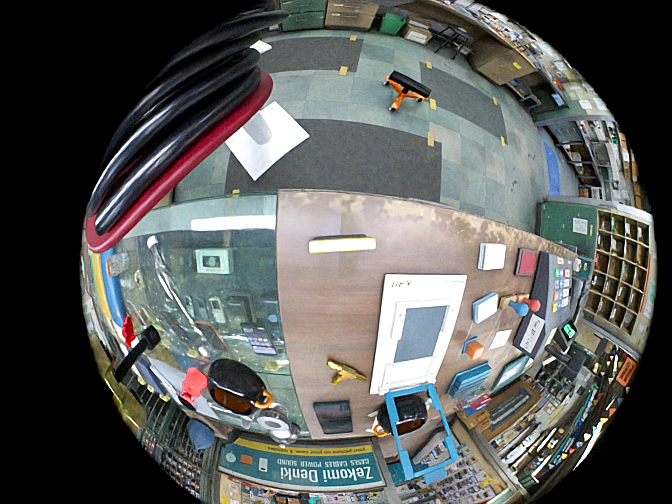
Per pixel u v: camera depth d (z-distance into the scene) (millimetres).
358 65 771
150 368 163
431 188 1158
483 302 284
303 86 764
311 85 774
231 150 782
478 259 275
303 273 219
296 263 214
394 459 2546
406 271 249
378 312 256
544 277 306
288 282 217
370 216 219
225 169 820
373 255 233
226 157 797
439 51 767
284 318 228
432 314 264
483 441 1458
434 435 2254
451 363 331
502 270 298
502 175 1268
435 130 1049
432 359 290
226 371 188
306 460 1320
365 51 716
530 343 321
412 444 2343
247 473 749
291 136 865
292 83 732
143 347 114
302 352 247
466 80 927
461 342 319
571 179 1696
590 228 760
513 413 1816
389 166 1063
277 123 811
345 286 235
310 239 211
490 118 1088
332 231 214
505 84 970
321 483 988
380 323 251
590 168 1269
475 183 1226
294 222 201
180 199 756
